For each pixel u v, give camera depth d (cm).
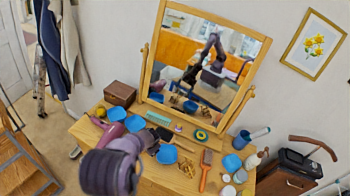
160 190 76.2
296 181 74.0
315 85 59.7
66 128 158.9
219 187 69.3
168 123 88.0
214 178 72.4
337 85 54.3
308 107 67.3
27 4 391.3
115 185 16.6
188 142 85.1
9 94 146.8
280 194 87.3
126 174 18.4
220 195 64.9
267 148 68.1
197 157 79.4
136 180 19.2
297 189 78.2
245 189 65.2
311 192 105.9
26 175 74.7
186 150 81.1
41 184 90.6
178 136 86.5
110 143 23.4
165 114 93.1
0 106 59.0
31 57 233.8
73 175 125.9
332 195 98.7
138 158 24.4
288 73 62.7
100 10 76.4
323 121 67.4
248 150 89.5
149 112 90.4
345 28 40.0
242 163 81.9
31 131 140.7
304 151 83.9
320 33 45.8
